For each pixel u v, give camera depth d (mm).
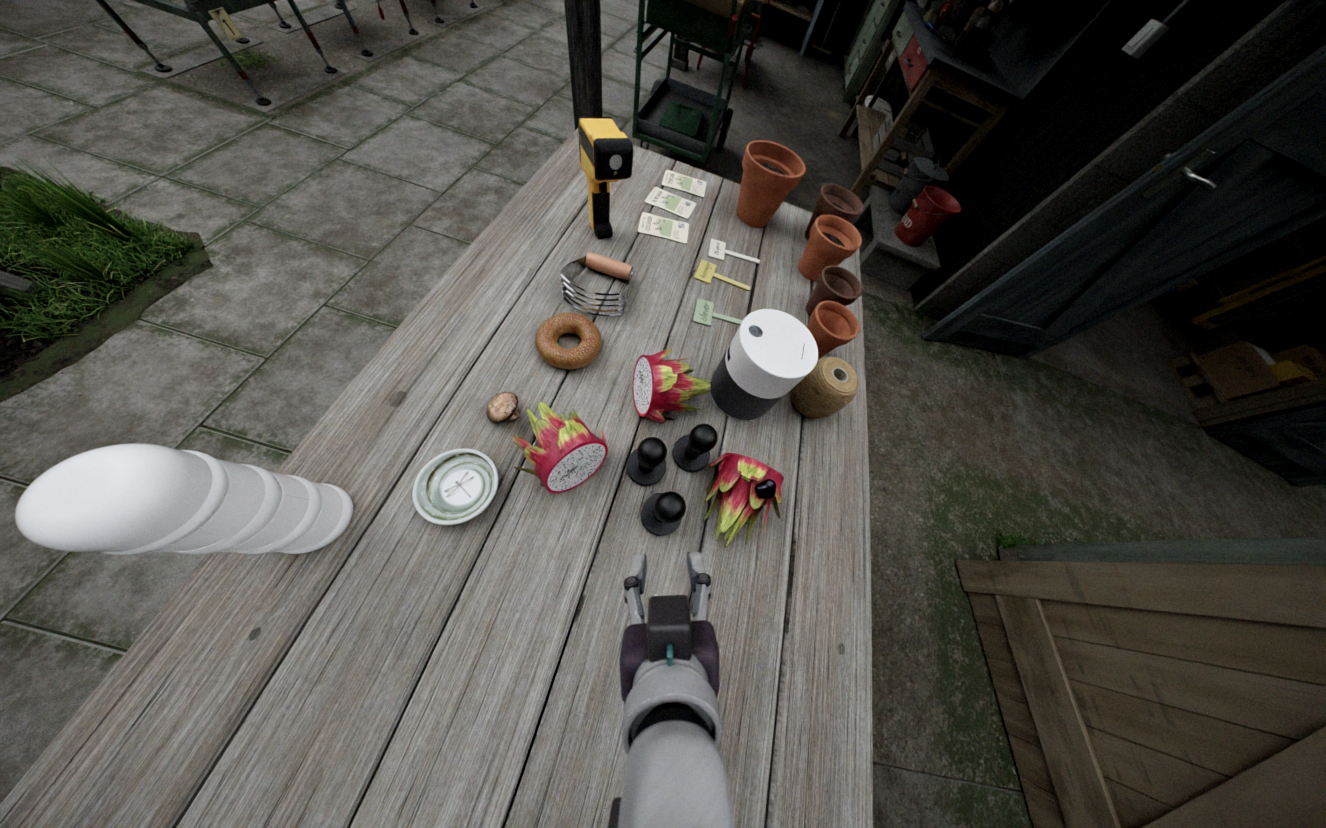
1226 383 2228
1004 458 1670
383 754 287
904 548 1329
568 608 360
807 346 411
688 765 107
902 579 1270
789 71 3482
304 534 303
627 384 495
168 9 1338
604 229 600
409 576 341
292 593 314
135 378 1005
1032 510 1563
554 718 318
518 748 303
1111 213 1177
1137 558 1006
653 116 2000
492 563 362
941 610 1249
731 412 493
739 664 371
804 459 505
